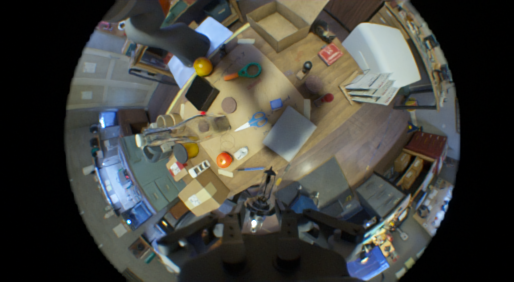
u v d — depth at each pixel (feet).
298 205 3.510
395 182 2.939
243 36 1.051
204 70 1.027
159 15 0.410
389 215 1.477
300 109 1.121
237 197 2.643
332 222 0.168
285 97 1.124
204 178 1.232
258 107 1.189
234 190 1.454
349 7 1.469
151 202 2.569
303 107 1.112
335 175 3.940
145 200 2.433
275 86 1.119
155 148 1.099
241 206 0.335
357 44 1.006
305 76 1.048
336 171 3.905
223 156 1.210
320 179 4.077
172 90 4.476
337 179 3.954
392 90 0.511
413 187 1.672
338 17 2.295
